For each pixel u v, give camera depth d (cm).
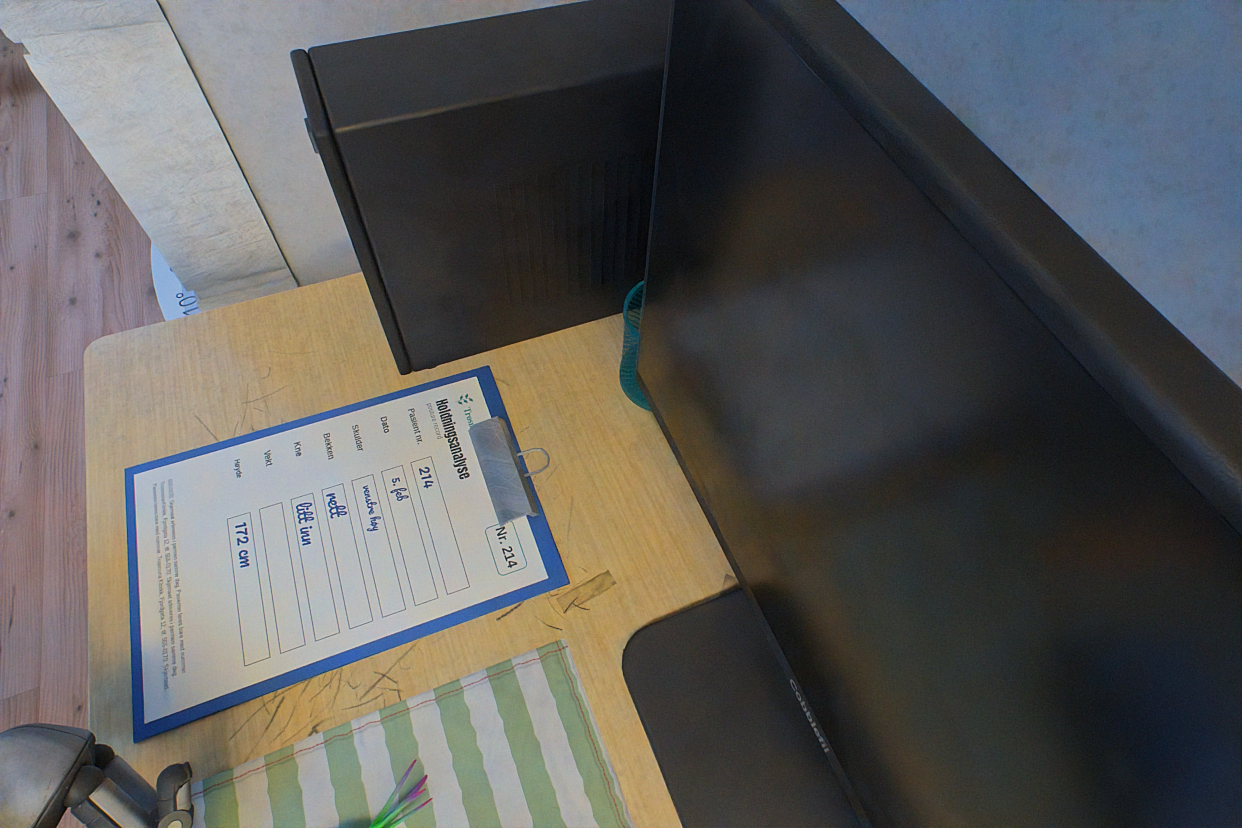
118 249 174.0
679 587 58.1
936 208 20.3
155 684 52.0
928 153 20.4
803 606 37.7
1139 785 19.7
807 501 33.6
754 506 40.0
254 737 50.7
